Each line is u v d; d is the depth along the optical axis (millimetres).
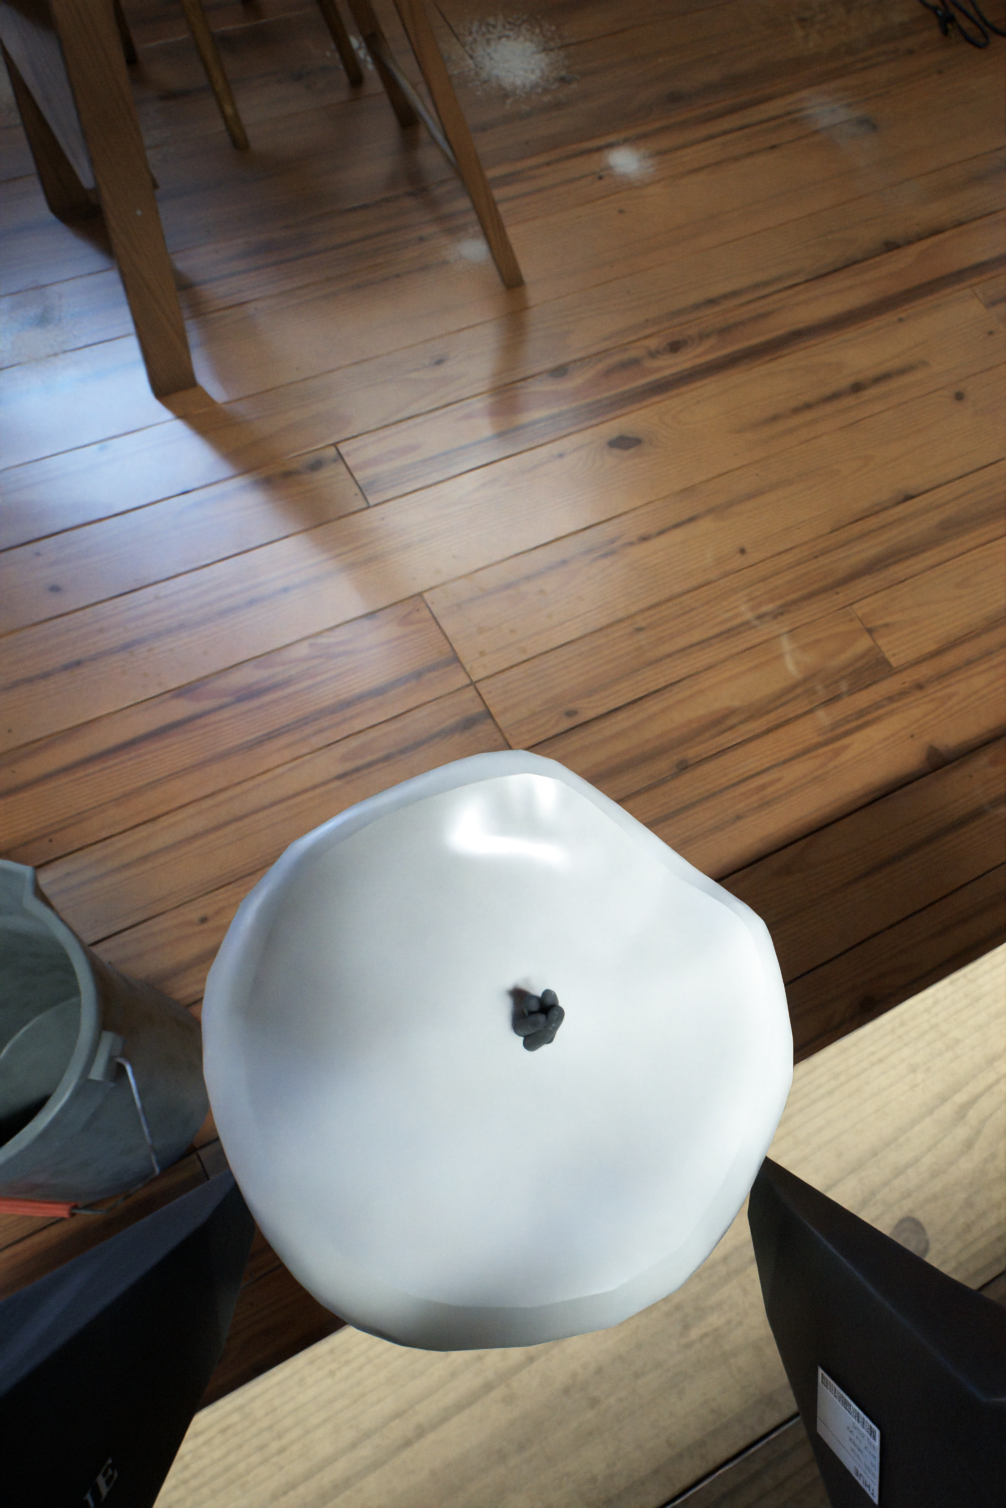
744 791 1350
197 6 1453
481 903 110
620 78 1762
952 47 1887
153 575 1355
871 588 1481
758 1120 112
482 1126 100
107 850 1228
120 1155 1009
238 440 1438
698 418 1547
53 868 1214
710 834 1325
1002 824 1378
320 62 1689
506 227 1628
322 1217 87
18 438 1398
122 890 1215
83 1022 868
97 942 1196
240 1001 97
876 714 1412
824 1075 466
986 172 1794
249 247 1551
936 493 1552
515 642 1384
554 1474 402
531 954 111
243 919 99
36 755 1257
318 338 1513
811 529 1503
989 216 1760
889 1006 1276
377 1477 394
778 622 1443
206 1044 96
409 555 1410
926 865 1345
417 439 1475
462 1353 412
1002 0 1945
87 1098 891
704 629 1425
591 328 1580
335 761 1299
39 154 1460
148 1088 1000
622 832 120
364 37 1538
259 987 98
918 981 1291
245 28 1692
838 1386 100
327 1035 99
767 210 1705
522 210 1641
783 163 1745
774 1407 418
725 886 1303
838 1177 452
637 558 1451
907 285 1687
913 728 1412
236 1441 393
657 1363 419
